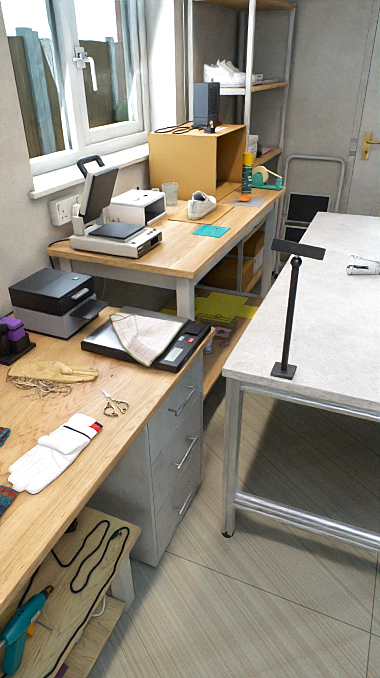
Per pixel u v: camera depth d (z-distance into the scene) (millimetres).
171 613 1441
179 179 2220
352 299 1636
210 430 2156
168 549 1630
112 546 1266
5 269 1581
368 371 1256
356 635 1379
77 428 1066
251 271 3297
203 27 2590
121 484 1395
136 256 1575
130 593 1434
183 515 1752
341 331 1443
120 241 1595
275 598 1477
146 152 2301
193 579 1535
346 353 1334
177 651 1347
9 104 1457
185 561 1590
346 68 2926
